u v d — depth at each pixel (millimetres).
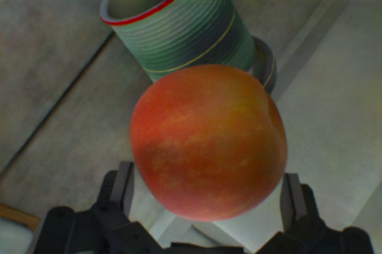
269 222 453
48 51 389
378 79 462
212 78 264
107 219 238
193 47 358
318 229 240
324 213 429
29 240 378
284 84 526
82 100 419
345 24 513
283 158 272
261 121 258
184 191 256
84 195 452
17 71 381
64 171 432
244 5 478
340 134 456
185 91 260
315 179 448
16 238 377
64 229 231
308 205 264
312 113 483
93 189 455
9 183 408
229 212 264
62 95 414
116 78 429
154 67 375
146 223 504
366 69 474
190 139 249
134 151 273
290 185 271
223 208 260
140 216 496
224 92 257
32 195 423
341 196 428
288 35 523
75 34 396
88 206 458
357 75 476
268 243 223
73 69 405
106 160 452
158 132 257
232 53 375
